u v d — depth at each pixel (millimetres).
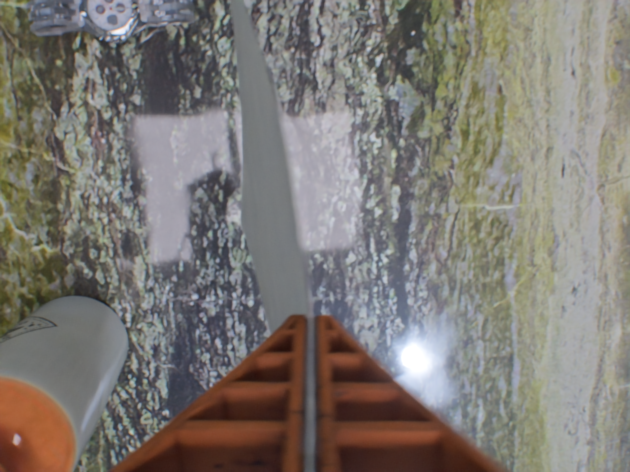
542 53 493
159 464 76
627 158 530
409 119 477
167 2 406
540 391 552
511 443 555
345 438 80
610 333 559
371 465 81
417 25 465
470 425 541
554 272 533
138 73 425
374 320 501
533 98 498
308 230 474
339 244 482
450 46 474
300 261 138
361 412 94
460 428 539
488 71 485
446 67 476
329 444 76
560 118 507
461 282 513
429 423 82
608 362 565
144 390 467
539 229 522
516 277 525
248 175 382
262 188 270
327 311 490
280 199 180
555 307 540
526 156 506
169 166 441
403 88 471
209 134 444
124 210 439
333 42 452
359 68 461
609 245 541
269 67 445
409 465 81
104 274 444
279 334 118
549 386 554
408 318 508
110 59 419
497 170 502
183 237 453
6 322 434
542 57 494
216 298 467
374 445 80
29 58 407
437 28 469
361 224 483
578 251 535
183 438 80
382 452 81
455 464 77
